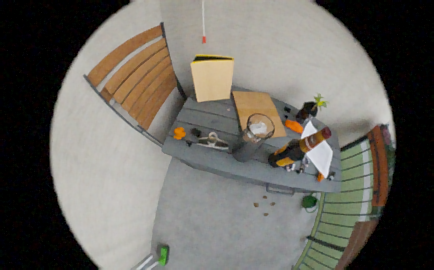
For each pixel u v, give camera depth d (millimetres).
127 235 337
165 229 705
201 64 298
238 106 474
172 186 851
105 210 225
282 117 484
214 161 399
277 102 518
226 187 875
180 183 866
